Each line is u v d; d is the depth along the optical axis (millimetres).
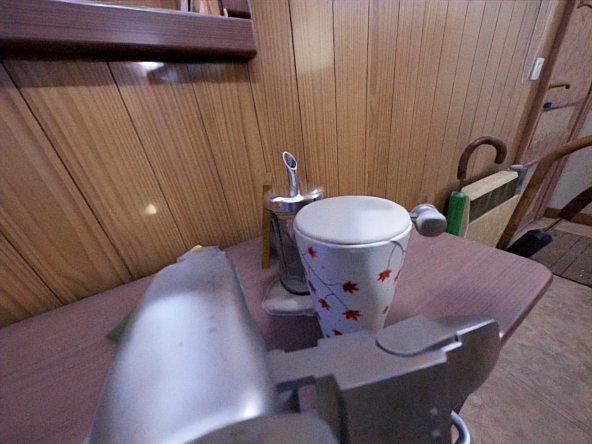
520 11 666
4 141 236
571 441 616
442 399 57
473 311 209
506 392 741
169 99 297
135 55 266
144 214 328
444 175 761
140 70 272
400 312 219
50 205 271
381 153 554
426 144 643
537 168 471
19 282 280
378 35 434
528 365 808
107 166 287
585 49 1082
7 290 277
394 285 145
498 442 633
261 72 346
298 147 425
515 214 523
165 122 303
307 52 372
